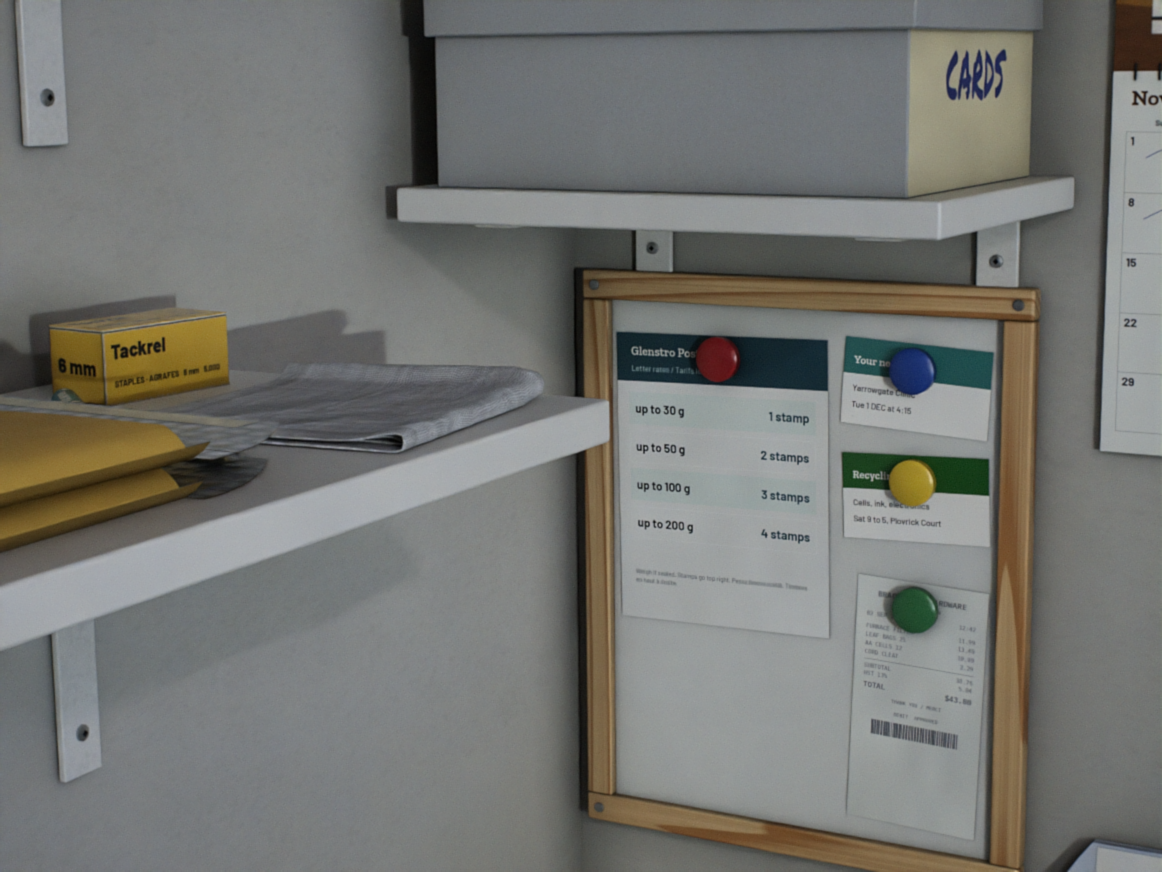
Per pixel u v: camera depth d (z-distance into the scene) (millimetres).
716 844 1319
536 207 1054
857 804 1256
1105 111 1126
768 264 1237
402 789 1173
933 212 953
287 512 658
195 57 968
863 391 1211
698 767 1307
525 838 1302
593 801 1342
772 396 1240
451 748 1216
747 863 1310
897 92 962
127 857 970
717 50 1003
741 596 1271
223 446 673
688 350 1262
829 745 1260
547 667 1309
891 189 971
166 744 988
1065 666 1187
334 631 1103
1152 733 1169
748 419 1250
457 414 766
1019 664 1186
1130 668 1169
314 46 1048
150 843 984
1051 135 1142
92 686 932
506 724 1270
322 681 1097
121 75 925
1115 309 1135
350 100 1078
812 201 981
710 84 1007
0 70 861
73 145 902
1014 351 1158
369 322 1109
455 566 1204
